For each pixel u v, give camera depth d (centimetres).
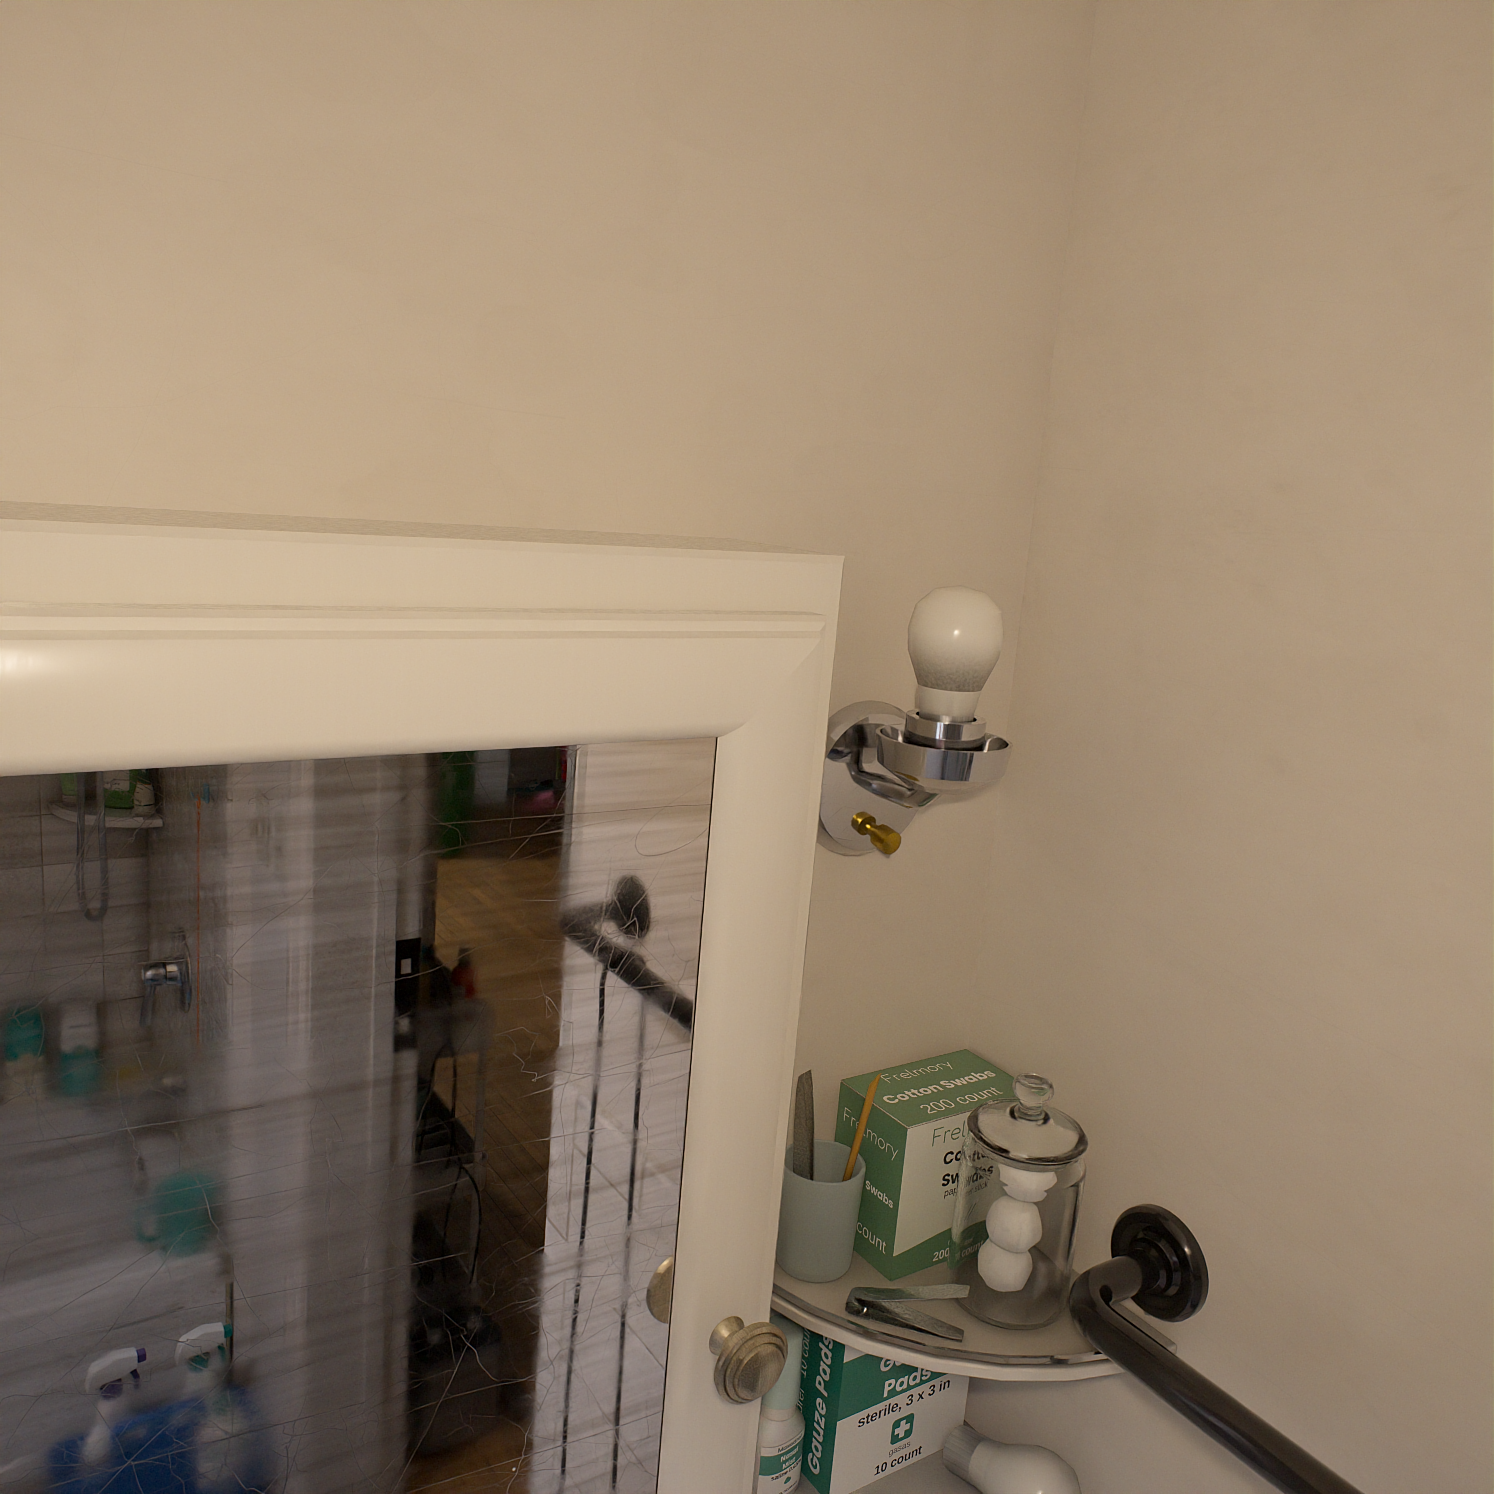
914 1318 62.2
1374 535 52.5
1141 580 62.4
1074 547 65.9
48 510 39.1
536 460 51.9
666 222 52.8
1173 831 61.6
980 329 63.4
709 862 48.3
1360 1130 54.3
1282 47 54.8
